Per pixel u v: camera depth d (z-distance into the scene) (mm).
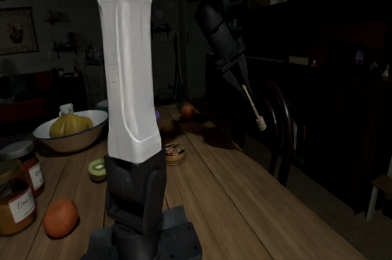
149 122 290
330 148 1581
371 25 1575
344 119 1440
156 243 321
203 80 4549
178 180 549
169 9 4375
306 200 1639
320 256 334
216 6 486
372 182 1340
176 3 4415
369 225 1370
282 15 2079
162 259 323
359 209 1459
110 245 363
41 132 728
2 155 458
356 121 1359
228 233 391
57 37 3771
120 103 262
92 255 333
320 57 1625
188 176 563
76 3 3757
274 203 451
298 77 2205
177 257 325
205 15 477
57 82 3608
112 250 341
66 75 3785
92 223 429
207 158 639
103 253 336
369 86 1254
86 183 557
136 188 274
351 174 1438
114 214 300
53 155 714
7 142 3047
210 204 463
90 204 482
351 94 1368
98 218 441
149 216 281
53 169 630
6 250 373
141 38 265
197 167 599
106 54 260
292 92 2222
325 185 1748
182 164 618
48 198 507
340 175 1524
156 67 4581
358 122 1347
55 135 710
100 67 4169
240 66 490
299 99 2167
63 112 876
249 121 2664
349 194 1470
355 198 1430
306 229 384
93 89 4215
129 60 251
